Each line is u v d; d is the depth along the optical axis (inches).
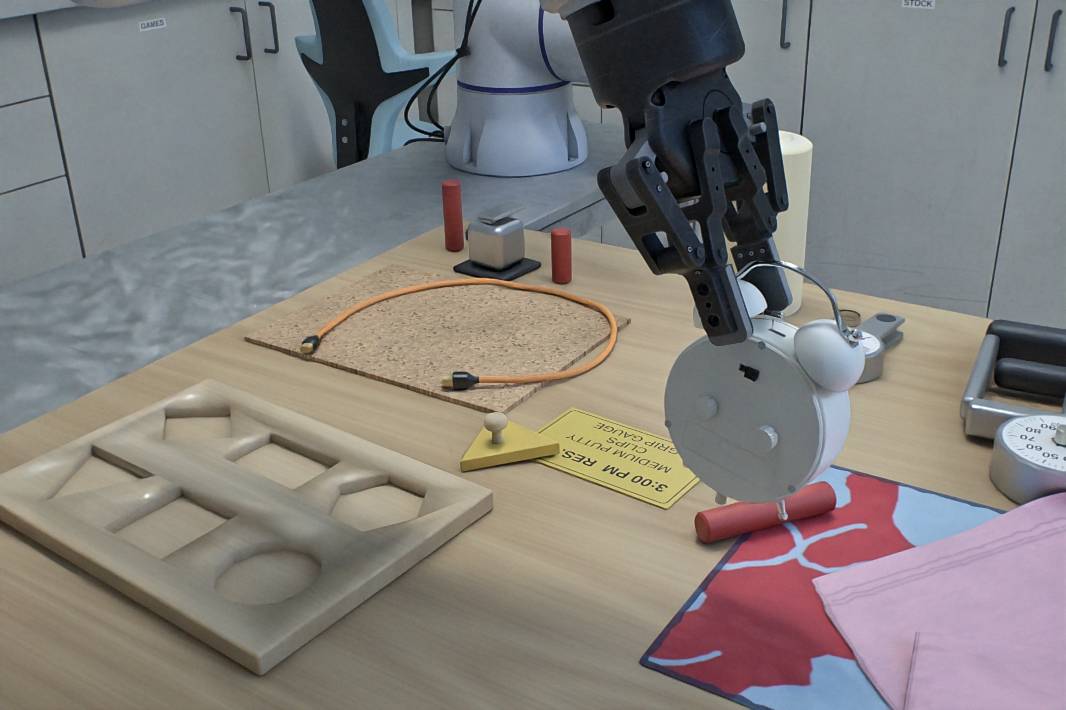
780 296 22.65
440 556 26.61
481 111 59.32
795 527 27.28
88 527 27.07
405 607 24.93
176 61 90.54
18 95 79.82
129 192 89.46
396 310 39.46
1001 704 21.41
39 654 23.81
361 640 23.97
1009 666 22.17
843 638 23.56
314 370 35.71
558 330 37.62
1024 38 85.13
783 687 22.34
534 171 59.48
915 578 25.23
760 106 22.97
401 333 37.70
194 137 93.70
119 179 88.41
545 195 56.60
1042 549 26.09
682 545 26.78
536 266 43.02
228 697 22.51
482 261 42.43
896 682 22.27
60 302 45.47
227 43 94.48
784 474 22.08
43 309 44.86
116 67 86.01
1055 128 86.28
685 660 23.12
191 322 43.35
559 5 20.51
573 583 25.56
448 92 116.61
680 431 23.34
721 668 22.88
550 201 55.71
